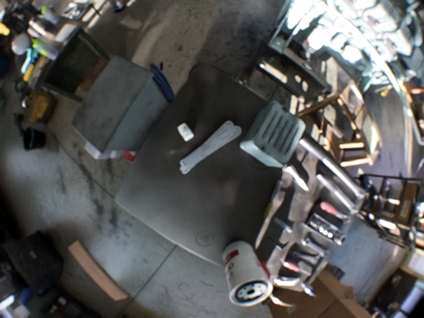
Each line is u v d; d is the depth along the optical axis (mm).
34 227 1317
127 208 481
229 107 494
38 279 678
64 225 1330
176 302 1302
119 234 1336
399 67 304
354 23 401
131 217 1344
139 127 487
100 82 355
